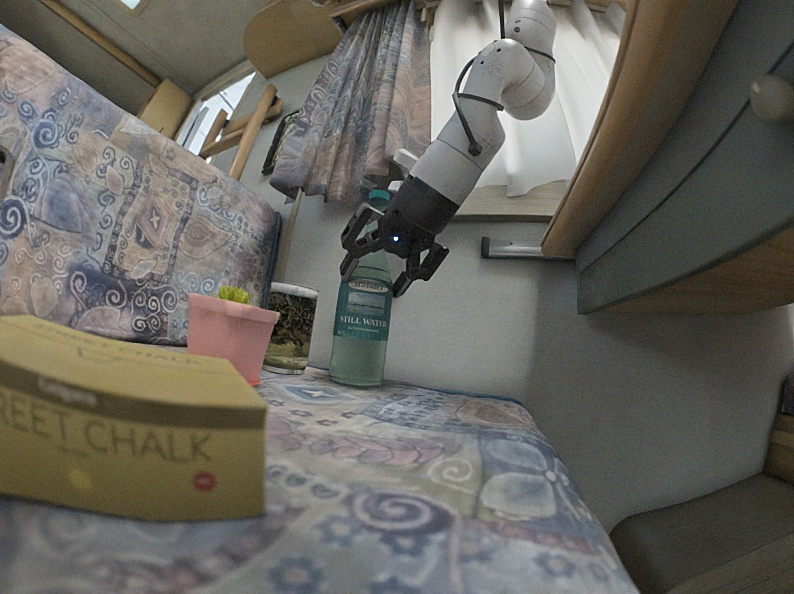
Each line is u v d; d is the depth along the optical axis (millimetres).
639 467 316
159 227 317
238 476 64
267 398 225
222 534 50
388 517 84
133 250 276
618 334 384
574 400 386
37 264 118
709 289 157
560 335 415
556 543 66
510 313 447
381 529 75
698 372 313
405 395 331
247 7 721
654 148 143
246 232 502
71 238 170
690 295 188
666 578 104
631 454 329
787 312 212
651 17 51
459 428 215
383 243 323
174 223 344
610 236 253
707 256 100
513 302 449
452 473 136
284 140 702
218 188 420
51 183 120
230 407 66
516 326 440
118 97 958
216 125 747
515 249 449
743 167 56
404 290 395
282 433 153
